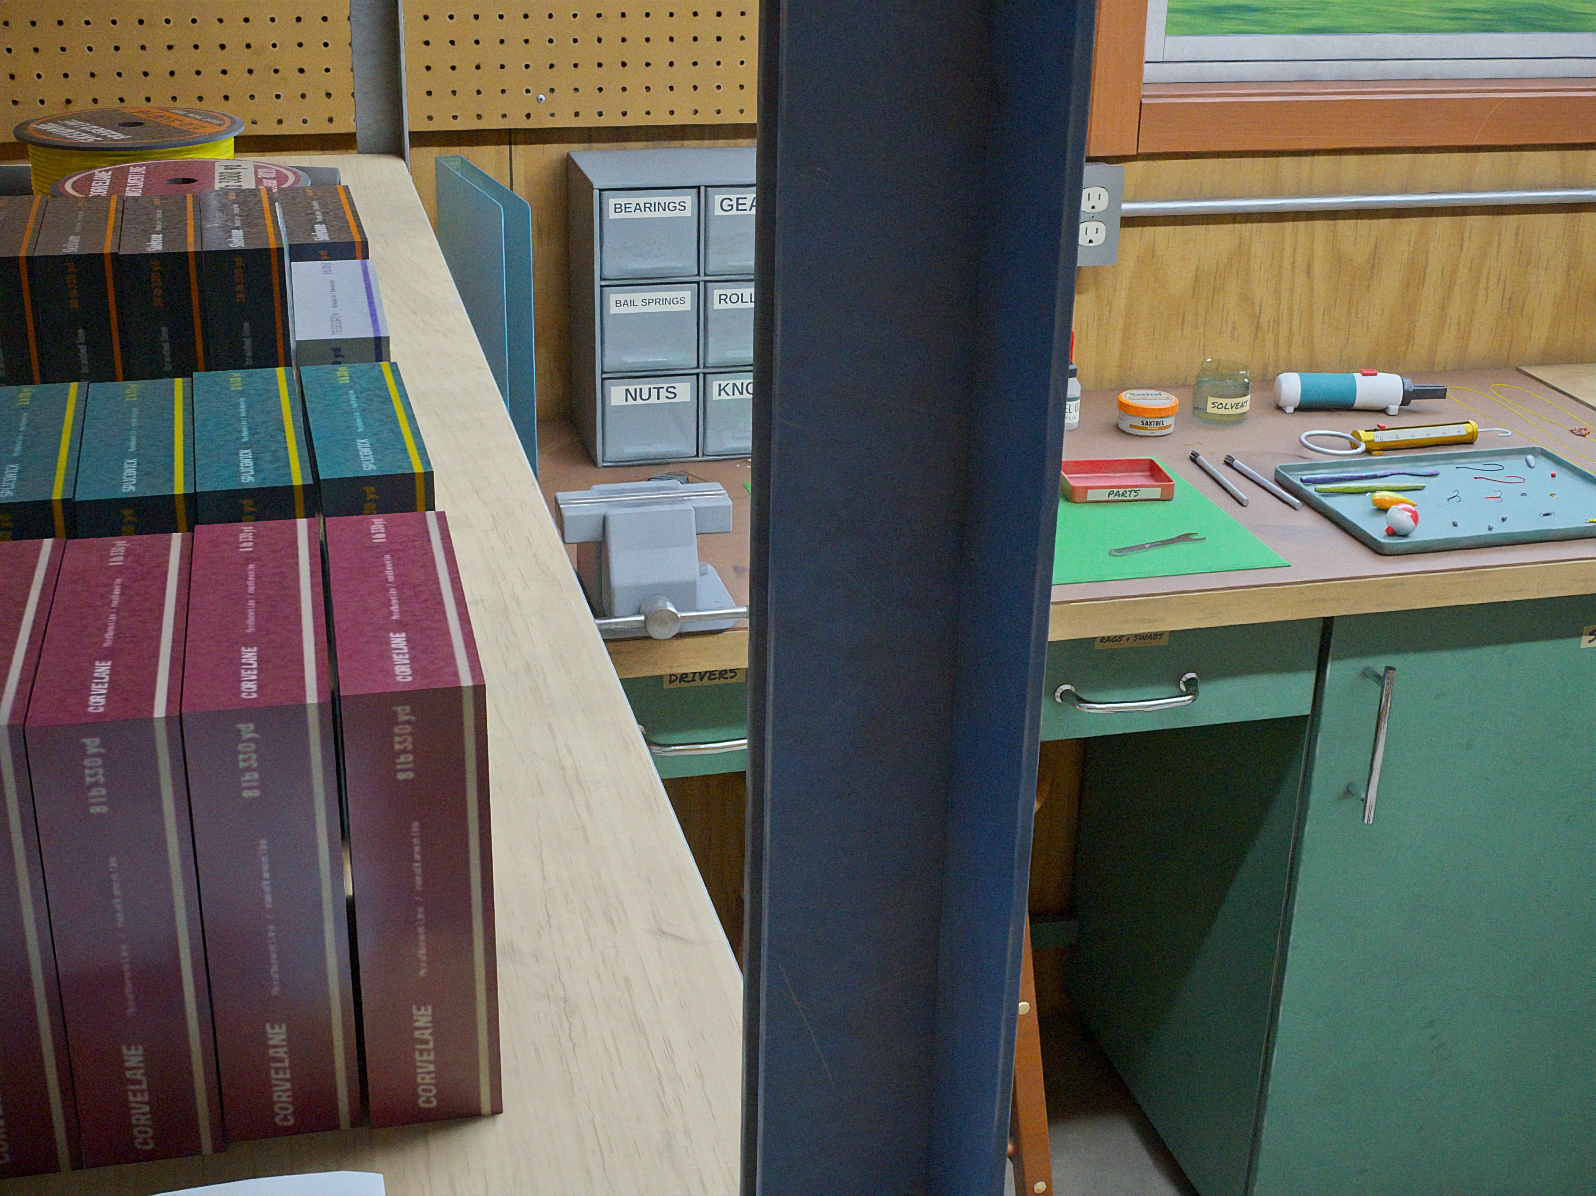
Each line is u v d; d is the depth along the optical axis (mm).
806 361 316
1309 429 2347
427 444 911
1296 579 1929
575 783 625
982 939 341
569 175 2197
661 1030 508
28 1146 449
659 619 1682
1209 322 2476
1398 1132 2277
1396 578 1952
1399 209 2482
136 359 787
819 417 320
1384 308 2529
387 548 503
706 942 546
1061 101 280
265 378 628
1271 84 2423
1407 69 2479
